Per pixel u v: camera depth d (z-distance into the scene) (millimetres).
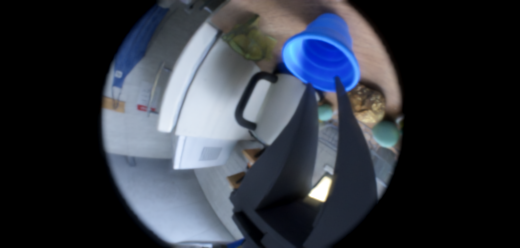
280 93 208
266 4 69
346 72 59
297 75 103
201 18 502
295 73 102
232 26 145
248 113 444
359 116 112
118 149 357
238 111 215
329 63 82
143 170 644
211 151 468
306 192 66
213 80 255
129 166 492
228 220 684
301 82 184
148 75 471
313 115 50
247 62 299
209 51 203
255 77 202
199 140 386
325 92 192
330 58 81
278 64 221
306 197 69
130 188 320
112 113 268
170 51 515
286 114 204
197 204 805
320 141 418
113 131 297
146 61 399
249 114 453
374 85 67
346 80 60
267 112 226
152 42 324
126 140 445
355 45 51
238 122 226
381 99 60
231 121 394
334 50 73
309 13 56
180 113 231
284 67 196
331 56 79
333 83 79
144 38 260
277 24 101
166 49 479
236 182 551
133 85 390
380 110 68
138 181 476
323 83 91
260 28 126
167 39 433
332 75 80
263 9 80
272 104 219
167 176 875
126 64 242
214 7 542
